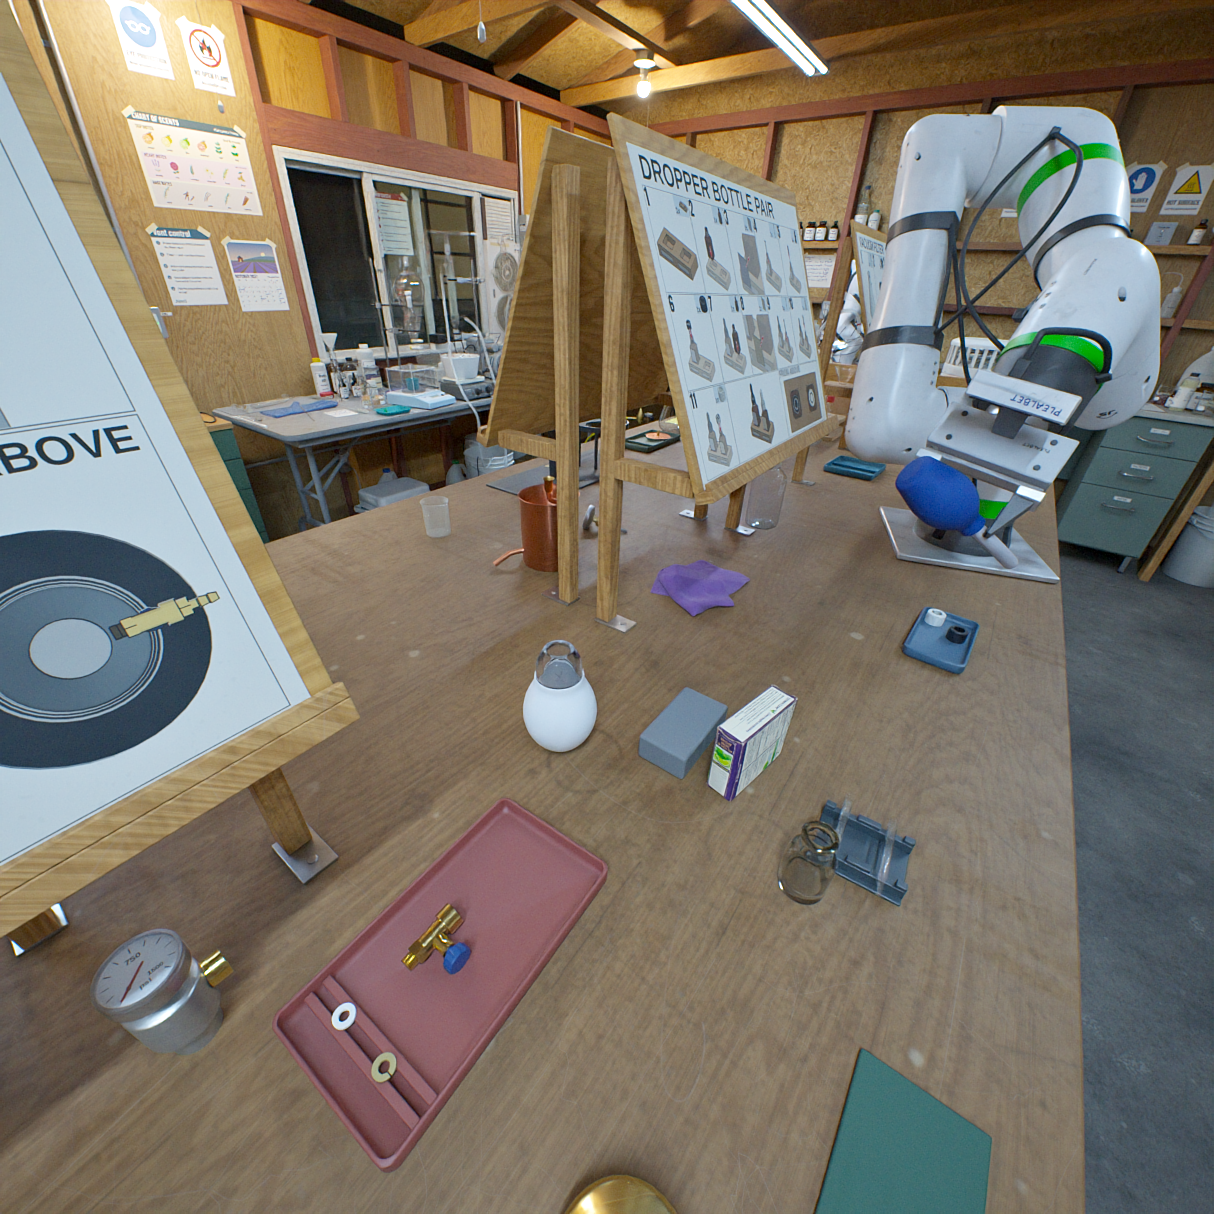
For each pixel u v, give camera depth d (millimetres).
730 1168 260
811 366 756
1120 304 496
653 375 889
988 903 381
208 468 212
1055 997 329
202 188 2091
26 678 172
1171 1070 974
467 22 2332
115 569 189
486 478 1175
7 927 159
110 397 188
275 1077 285
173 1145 259
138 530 194
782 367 673
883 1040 308
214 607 213
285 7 2090
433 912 363
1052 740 526
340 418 2240
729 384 560
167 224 2045
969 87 2696
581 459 1305
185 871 384
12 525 169
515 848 406
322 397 2522
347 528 922
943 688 593
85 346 183
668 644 652
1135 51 2371
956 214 762
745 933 360
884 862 405
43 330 174
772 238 653
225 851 399
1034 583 821
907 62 2853
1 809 167
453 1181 253
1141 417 2510
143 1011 252
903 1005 324
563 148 472
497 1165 259
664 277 466
